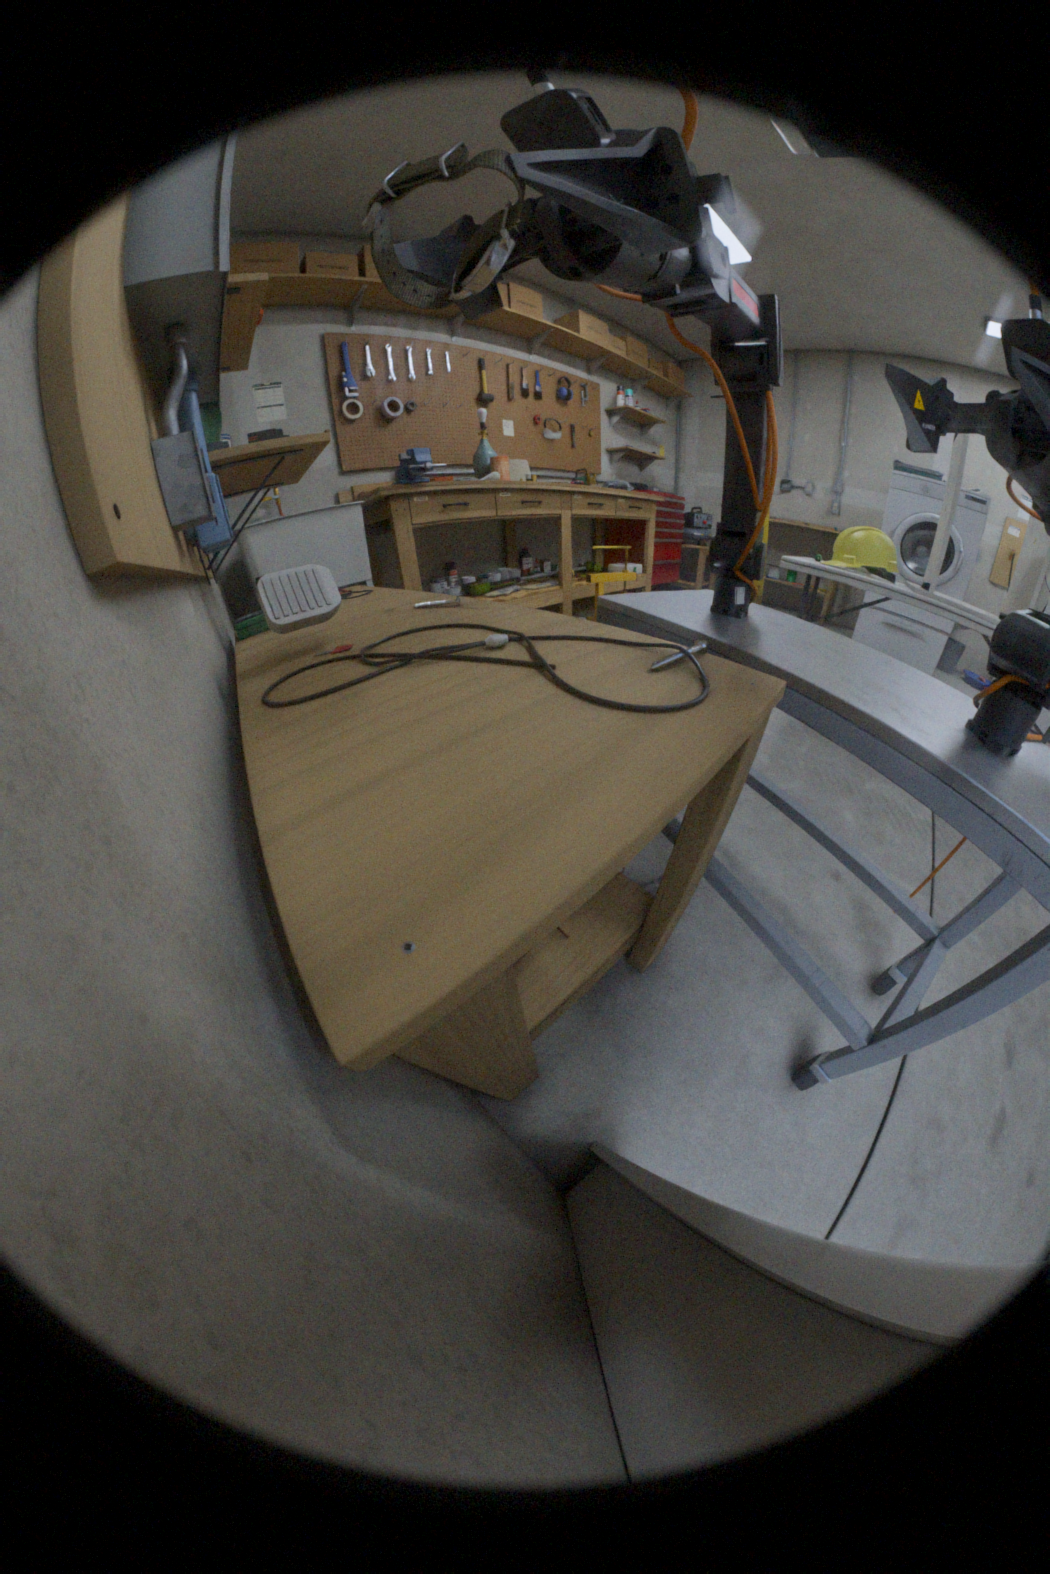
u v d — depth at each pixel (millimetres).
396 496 1257
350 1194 66
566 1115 421
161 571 188
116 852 70
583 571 2605
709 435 2560
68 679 67
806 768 1017
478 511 1530
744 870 749
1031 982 113
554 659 321
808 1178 274
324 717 264
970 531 1040
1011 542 1079
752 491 333
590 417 2104
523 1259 102
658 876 764
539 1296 75
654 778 183
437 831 163
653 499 2190
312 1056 120
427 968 112
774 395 1891
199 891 115
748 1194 284
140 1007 50
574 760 199
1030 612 136
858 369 1243
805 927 613
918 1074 328
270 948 158
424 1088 244
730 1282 52
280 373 944
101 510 77
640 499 2169
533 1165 357
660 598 573
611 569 2561
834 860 731
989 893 274
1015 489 850
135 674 127
